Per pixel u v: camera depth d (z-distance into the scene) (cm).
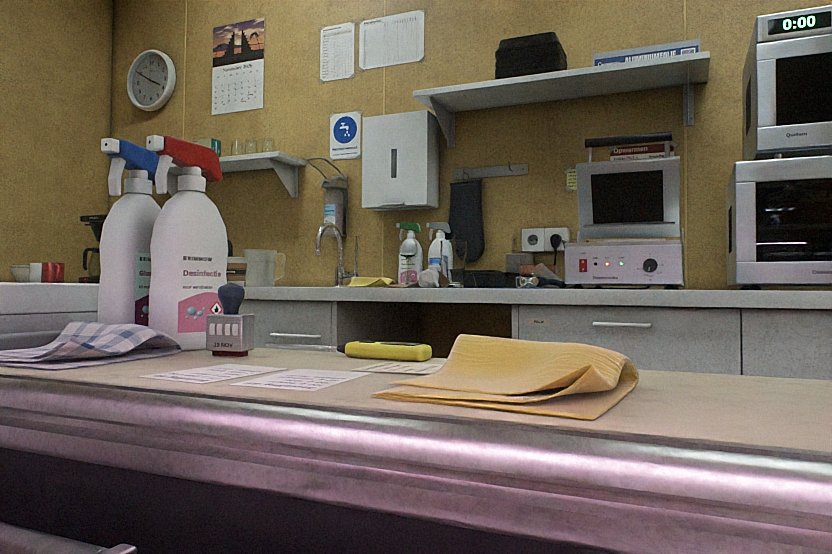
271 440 36.9
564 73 201.2
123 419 41.9
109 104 319.2
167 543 39.6
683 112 208.1
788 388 48.2
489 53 237.2
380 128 241.1
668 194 168.3
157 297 72.0
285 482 35.8
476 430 32.8
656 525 27.7
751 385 49.6
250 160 260.2
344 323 191.9
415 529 32.7
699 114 206.5
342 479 34.3
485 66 237.6
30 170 280.6
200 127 295.2
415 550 32.6
